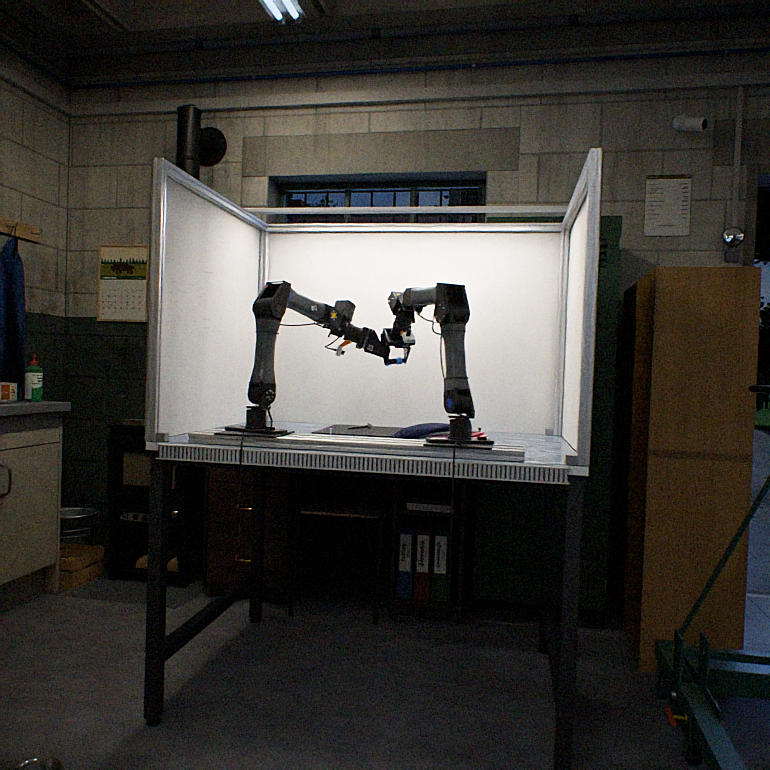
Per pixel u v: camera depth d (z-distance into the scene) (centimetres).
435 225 273.0
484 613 308.4
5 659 244.5
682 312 248.3
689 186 329.6
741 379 244.7
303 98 363.8
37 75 369.3
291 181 381.6
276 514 307.8
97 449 396.7
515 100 345.7
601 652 269.3
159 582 201.7
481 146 349.2
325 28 364.7
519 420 272.2
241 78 370.2
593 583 293.5
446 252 275.8
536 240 269.4
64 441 401.0
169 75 383.6
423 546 299.6
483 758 192.3
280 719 209.7
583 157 339.6
